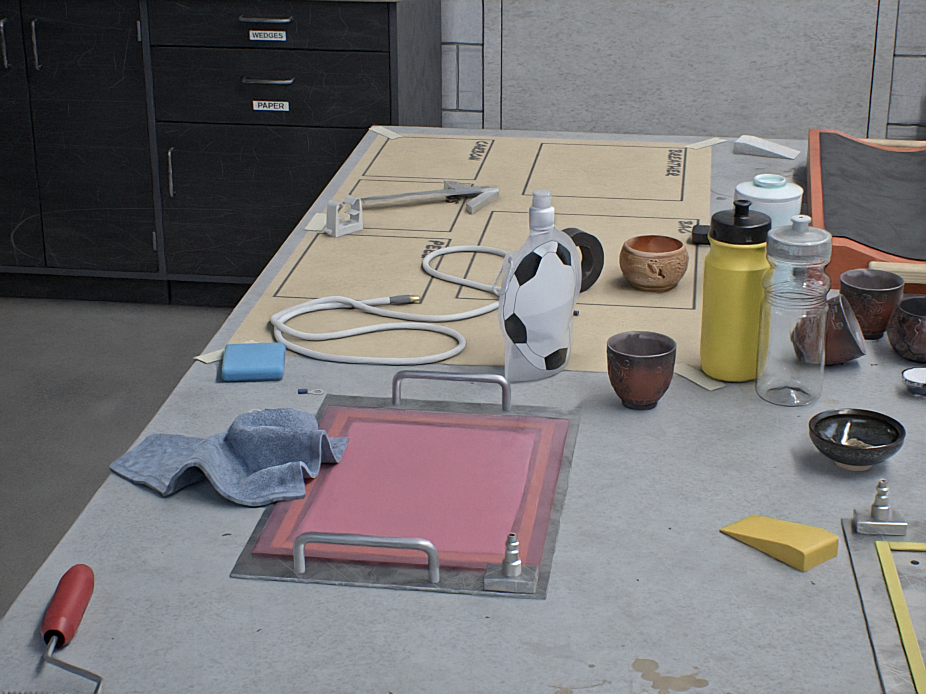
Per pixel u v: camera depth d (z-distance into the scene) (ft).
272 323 6.719
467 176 8.741
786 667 4.490
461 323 6.810
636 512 5.307
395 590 4.868
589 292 7.138
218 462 5.428
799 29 15.929
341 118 14.387
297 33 14.169
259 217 14.825
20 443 12.721
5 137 14.890
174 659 4.537
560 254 6.246
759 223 6.047
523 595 4.819
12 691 4.399
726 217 6.103
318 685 4.419
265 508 5.314
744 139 9.156
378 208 8.238
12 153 14.936
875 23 15.809
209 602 4.810
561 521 5.254
